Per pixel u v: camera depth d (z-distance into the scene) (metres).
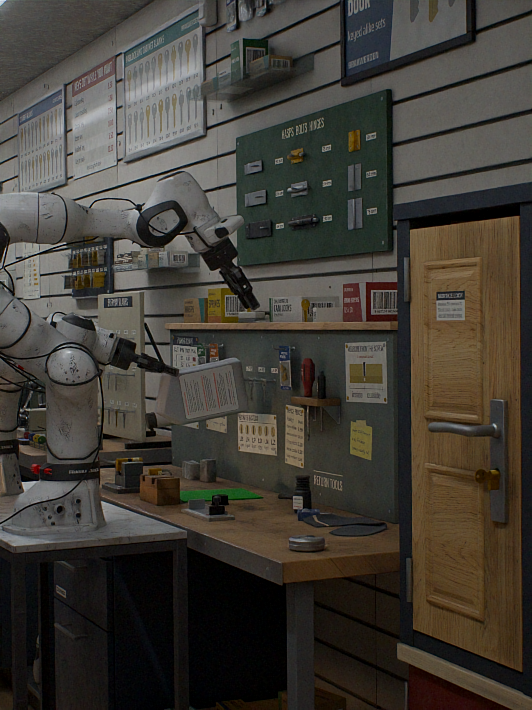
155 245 2.942
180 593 2.823
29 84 6.329
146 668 3.577
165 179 2.939
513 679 2.180
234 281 3.000
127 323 4.371
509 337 2.162
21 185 6.475
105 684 3.555
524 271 2.121
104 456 4.189
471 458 2.271
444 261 2.326
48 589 3.748
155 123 4.748
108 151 5.249
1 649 4.682
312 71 3.637
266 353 3.489
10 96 6.665
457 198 2.279
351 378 3.064
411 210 2.418
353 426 3.061
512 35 2.795
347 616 3.545
